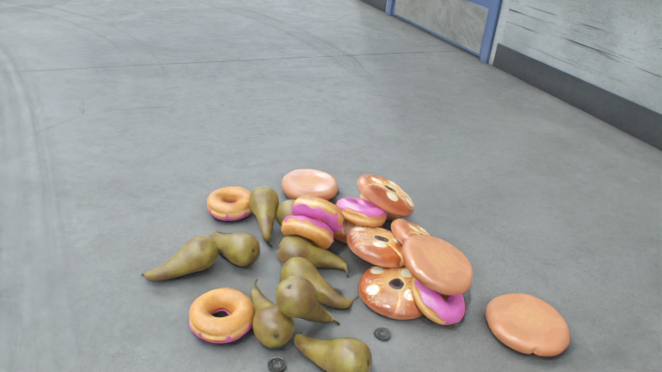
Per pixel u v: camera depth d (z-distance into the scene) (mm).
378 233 940
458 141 1459
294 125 1482
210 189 1142
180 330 777
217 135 1389
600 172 1346
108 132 1363
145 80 1734
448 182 1242
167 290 851
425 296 795
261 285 877
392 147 1395
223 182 1172
